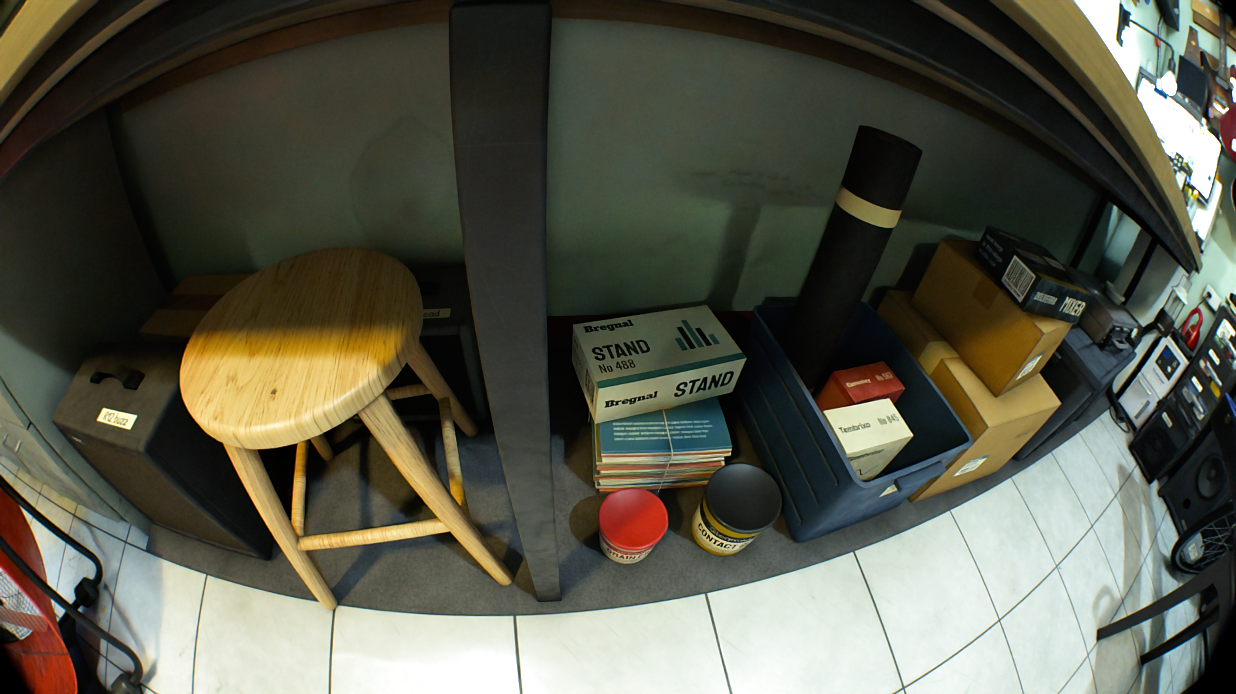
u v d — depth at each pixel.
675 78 0.633
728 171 0.760
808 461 0.623
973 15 0.095
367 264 0.440
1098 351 0.590
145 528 0.436
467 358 0.695
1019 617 0.454
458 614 0.533
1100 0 0.366
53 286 0.266
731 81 0.643
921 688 0.407
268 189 0.618
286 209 0.654
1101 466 0.716
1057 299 0.497
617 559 0.615
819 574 0.613
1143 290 0.804
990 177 0.818
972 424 0.578
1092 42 0.075
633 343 0.706
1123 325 0.558
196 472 0.377
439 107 0.606
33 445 0.198
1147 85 0.462
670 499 0.726
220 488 0.424
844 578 0.603
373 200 0.688
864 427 0.605
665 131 0.695
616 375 0.648
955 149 0.759
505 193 0.156
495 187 0.154
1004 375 0.571
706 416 0.714
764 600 0.581
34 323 0.216
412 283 0.417
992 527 0.642
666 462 0.679
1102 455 0.750
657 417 0.706
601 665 0.495
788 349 0.749
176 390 0.362
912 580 0.581
